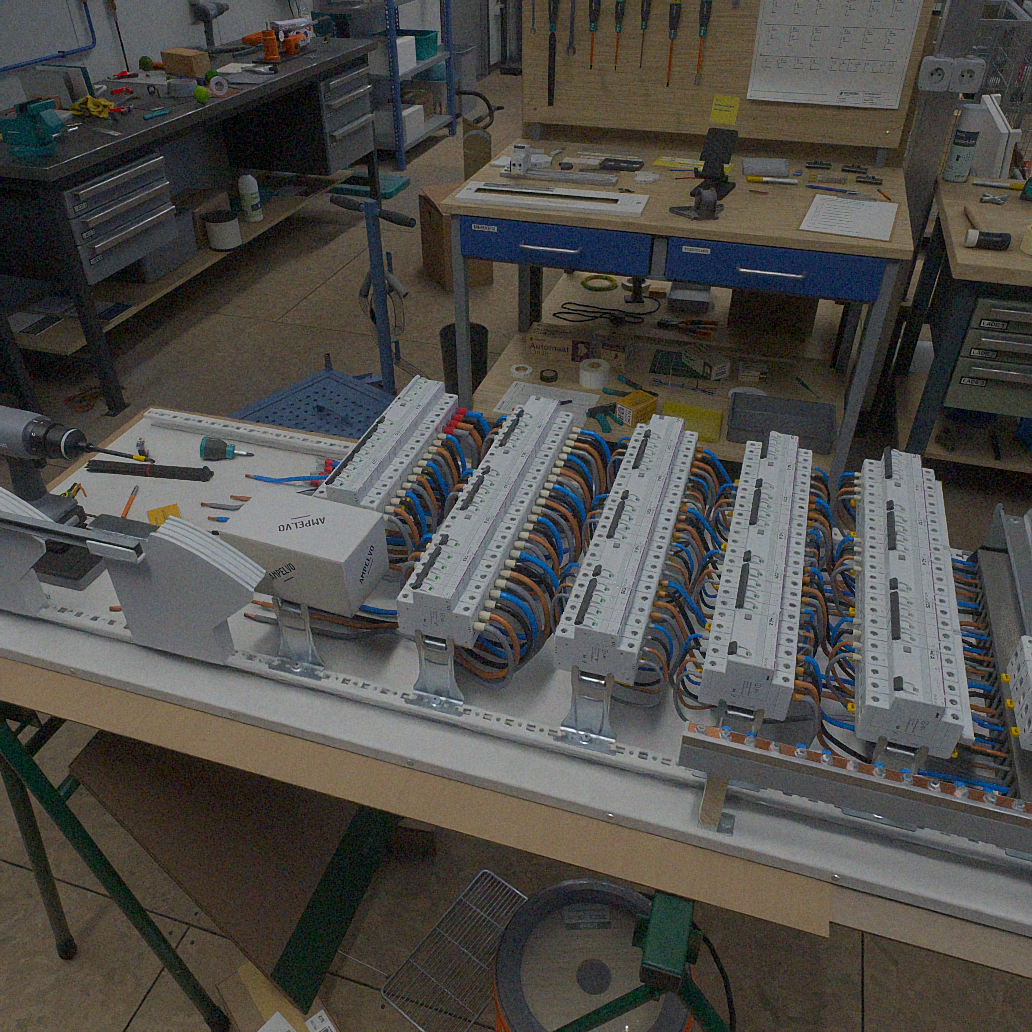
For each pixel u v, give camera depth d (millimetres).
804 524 1027
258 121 4277
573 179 2482
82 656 1090
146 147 3096
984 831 768
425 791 956
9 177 2741
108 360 3095
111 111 3186
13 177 2689
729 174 2547
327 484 1064
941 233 2637
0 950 1628
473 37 7733
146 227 3094
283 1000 1479
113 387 3143
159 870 1754
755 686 840
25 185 2739
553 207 2297
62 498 1208
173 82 3428
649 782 938
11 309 3388
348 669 1070
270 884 1444
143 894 1714
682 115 2662
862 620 917
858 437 3040
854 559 1006
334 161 4323
